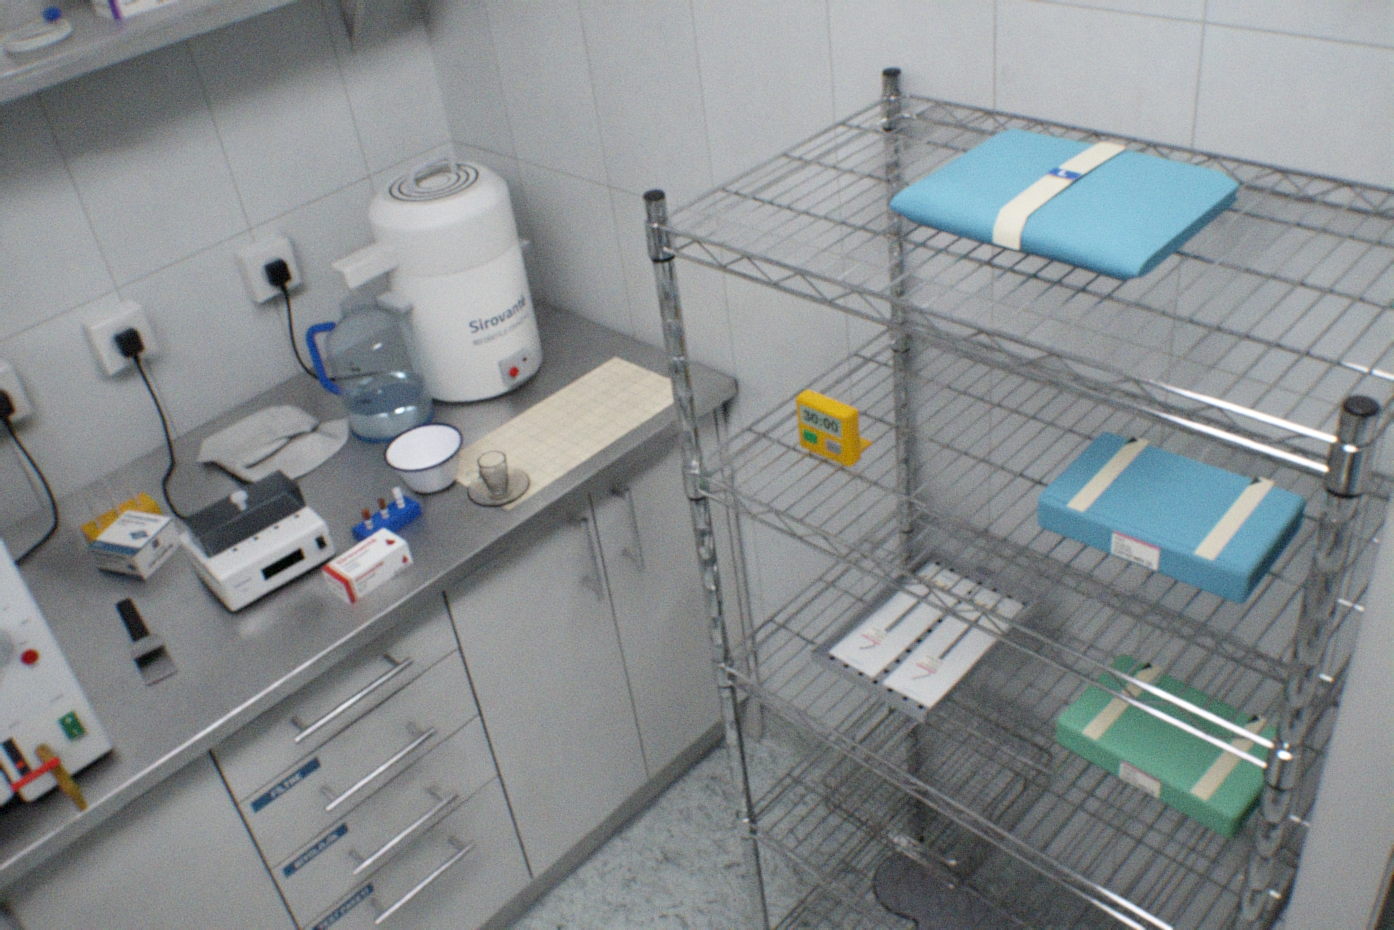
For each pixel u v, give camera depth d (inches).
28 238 75.98
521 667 80.89
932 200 48.86
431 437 79.65
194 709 64.51
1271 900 72.59
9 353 77.38
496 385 85.40
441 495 77.46
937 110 62.55
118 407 83.62
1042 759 81.32
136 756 62.21
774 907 91.87
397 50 89.84
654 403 82.99
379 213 79.98
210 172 82.90
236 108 82.74
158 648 68.67
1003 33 57.80
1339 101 48.67
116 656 68.67
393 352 93.15
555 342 91.37
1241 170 52.89
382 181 92.51
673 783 102.38
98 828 62.23
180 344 85.35
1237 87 51.29
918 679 65.12
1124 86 54.83
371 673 71.92
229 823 68.06
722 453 88.59
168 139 80.17
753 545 93.15
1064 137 58.19
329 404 88.11
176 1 71.42
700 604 92.62
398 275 81.37
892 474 78.27
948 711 78.71
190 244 83.54
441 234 78.72
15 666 56.92
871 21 62.75
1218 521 50.41
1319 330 53.84
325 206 89.84
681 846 97.32
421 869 80.35
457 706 77.85
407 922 81.04
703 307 83.61
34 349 78.40
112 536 74.67
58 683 58.73
